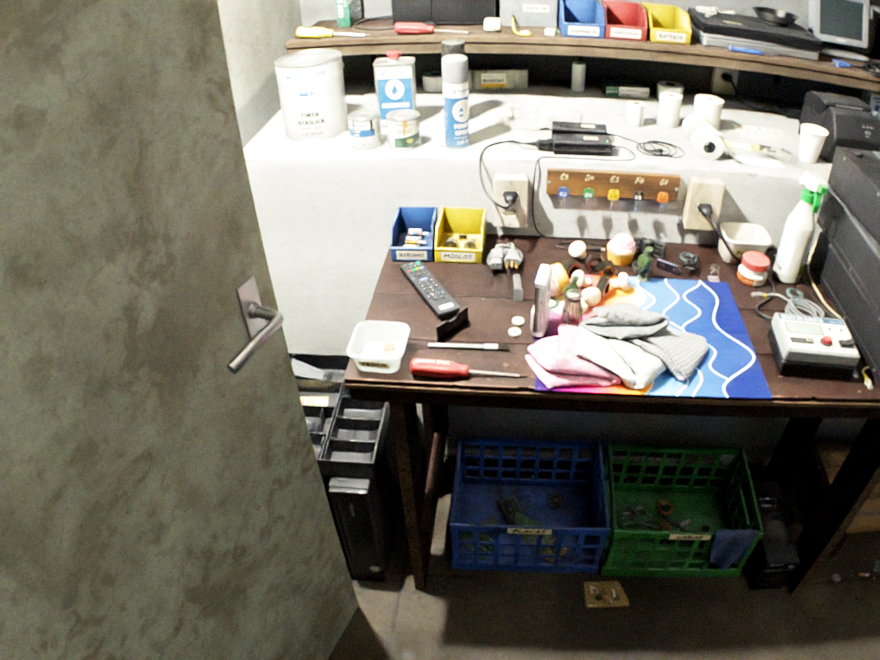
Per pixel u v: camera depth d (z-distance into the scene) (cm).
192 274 77.5
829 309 119.9
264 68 152.9
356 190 142.7
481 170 132.6
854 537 165.1
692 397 103.3
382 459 156.5
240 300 87.7
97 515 69.0
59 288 58.3
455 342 115.4
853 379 103.7
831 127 130.9
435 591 162.7
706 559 155.4
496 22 151.8
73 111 54.2
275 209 147.8
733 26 141.0
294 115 142.4
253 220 86.7
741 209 134.7
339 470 141.5
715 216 132.5
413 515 140.8
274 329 86.9
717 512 176.7
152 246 69.8
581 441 174.1
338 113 145.3
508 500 180.7
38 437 58.9
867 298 103.9
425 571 161.6
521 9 154.9
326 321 168.3
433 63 181.6
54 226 55.9
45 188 53.7
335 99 142.6
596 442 173.8
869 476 120.9
